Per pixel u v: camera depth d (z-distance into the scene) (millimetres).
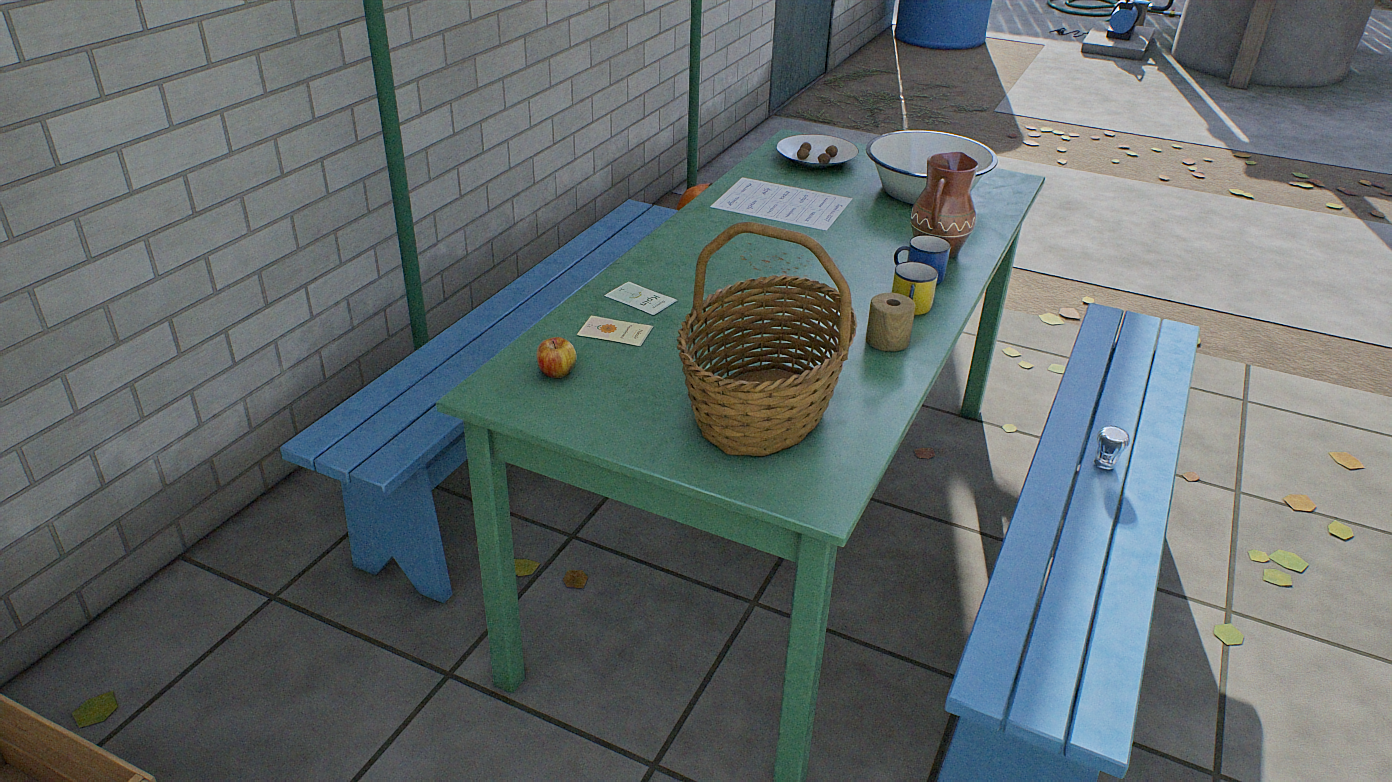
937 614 2414
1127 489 2117
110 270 2146
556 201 3650
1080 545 1971
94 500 2259
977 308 3659
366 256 2833
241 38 2285
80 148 2019
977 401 3057
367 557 2450
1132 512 2056
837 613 2409
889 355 1957
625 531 2628
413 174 2919
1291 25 5753
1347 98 5758
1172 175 4767
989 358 2973
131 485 2335
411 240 2752
